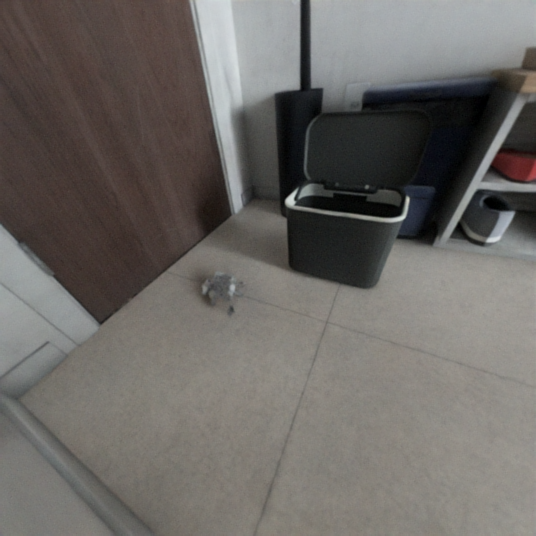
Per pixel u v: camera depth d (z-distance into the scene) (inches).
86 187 21.21
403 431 15.69
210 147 34.40
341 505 13.30
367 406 17.06
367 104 24.64
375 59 28.35
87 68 19.17
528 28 22.38
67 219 20.49
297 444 15.70
